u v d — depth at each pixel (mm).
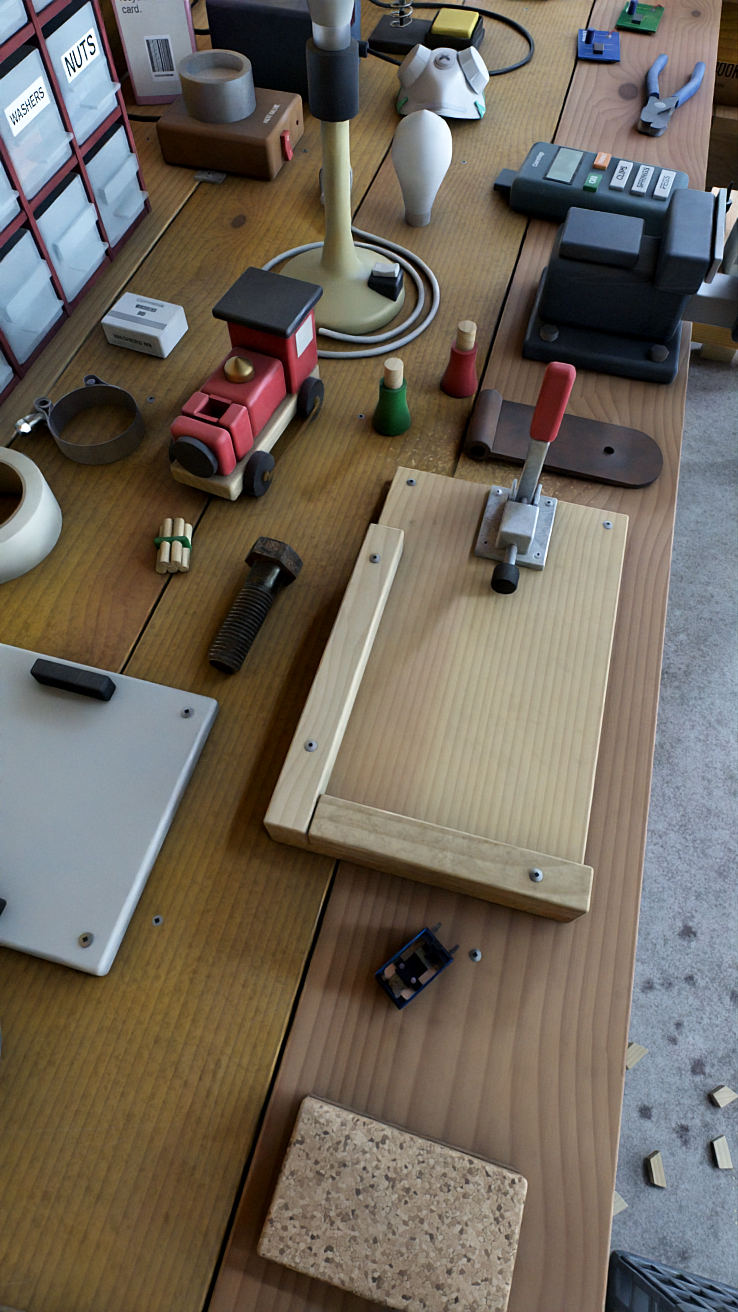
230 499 520
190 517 530
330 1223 307
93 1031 365
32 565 502
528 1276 322
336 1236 305
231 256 686
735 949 1247
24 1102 350
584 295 585
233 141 722
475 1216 309
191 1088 354
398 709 439
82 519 527
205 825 418
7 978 377
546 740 431
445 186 752
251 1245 325
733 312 579
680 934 1258
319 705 413
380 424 568
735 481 1779
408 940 390
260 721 451
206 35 912
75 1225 327
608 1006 376
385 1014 372
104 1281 318
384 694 444
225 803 425
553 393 416
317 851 405
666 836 1342
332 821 380
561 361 613
